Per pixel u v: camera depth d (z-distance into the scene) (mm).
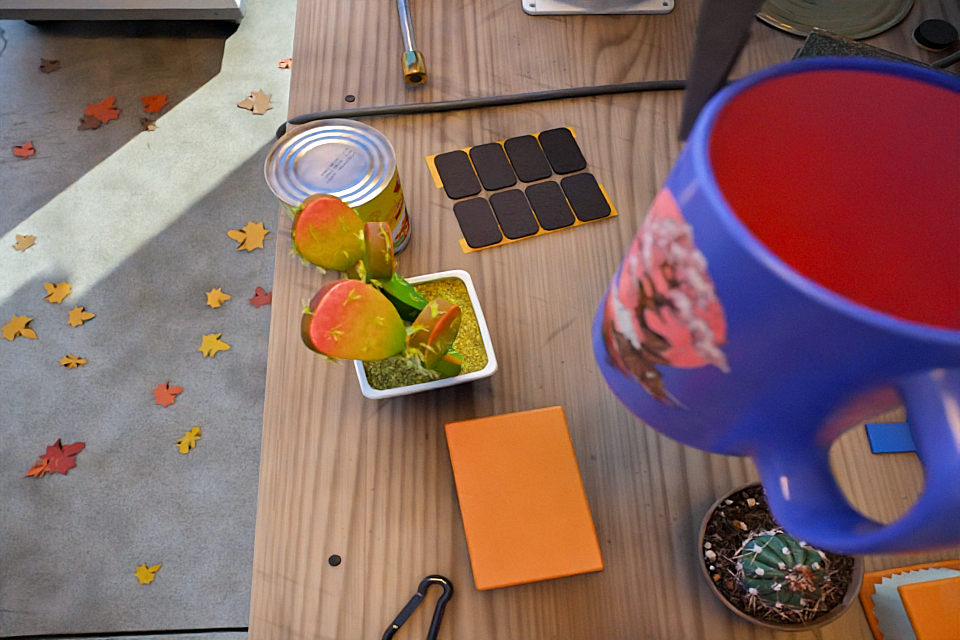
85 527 1178
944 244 172
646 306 163
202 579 1149
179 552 1165
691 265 137
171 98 1537
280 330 435
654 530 391
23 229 1403
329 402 417
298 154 371
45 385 1275
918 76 150
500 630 369
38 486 1203
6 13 1475
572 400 420
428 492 397
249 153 1482
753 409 157
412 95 509
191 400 1269
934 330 110
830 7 547
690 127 158
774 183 193
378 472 401
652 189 480
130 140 1492
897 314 191
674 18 542
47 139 1490
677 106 508
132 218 1417
